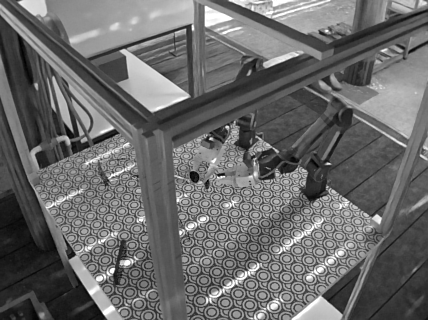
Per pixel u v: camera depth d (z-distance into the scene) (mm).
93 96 682
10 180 2412
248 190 1840
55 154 2480
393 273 2515
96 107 691
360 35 832
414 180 3135
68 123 3310
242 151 2034
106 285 1482
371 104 3908
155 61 4521
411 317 2276
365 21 3725
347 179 3153
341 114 1548
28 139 2159
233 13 873
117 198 1806
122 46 2930
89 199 1801
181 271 804
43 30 862
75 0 2519
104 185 1865
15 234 2756
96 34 2737
